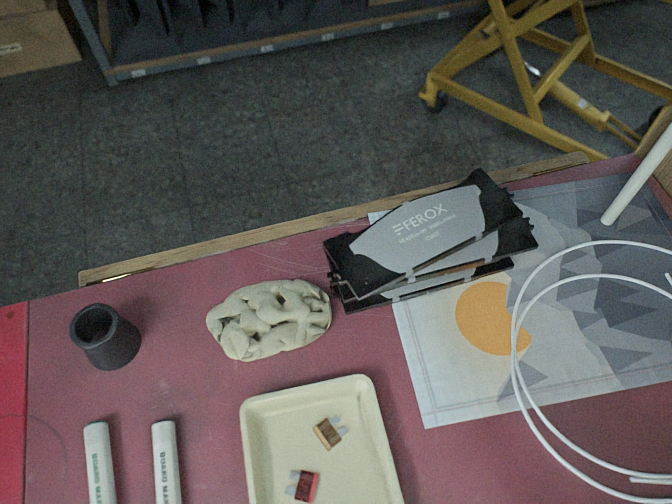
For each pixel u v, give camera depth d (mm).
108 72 1759
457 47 1691
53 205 1535
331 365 393
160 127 1701
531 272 433
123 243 1463
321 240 453
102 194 1556
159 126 1704
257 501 325
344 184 1570
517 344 400
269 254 446
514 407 374
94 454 345
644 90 1780
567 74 1826
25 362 396
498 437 365
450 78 1669
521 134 1675
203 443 364
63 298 425
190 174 1595
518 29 1348
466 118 1714
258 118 1720
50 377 390
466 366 391
